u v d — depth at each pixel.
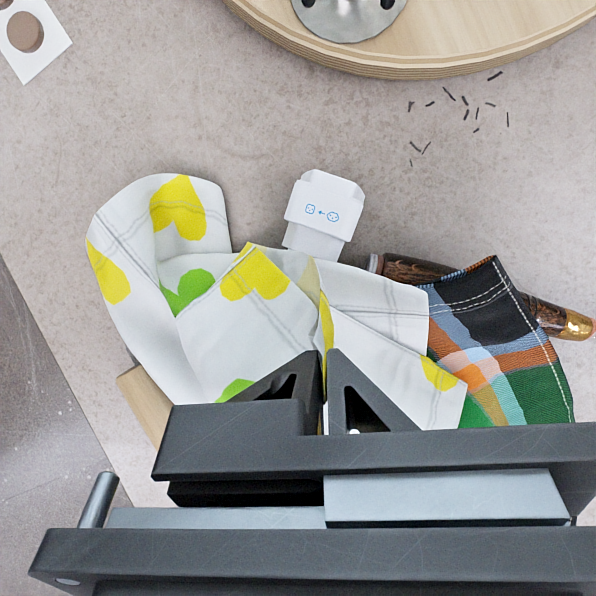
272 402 0.084
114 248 0.188
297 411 0.081
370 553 0.059
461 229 0.211
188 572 0.061
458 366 0.212
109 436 0.251
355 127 0.209
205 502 0.084
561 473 0.067
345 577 0.057
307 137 0.212
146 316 0.204
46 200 0.233
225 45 0.210
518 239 0.209
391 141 0.208
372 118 0.208
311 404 0.096
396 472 0.070
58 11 0.216
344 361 0.122
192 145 0.219
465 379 0.210
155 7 0.211
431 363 0.205
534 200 0.205
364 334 0.200
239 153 0.217
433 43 0.180
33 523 1.132
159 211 0.215
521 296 0.194
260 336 0.163
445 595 0.056
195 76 0.214
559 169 0.202
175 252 0.227
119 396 0.246
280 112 0.212
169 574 0.062
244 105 0.213
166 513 0.077
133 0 0.211
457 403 0.203
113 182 0.227
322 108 0.209
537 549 0.056
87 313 0.241
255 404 0.084
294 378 0.113
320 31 0.182
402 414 0.103
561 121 0.198
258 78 0.211
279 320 0.163
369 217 0.215
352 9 0.179
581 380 0.216
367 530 0.061
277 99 0.211
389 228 0.215
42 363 1.053
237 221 0.223
